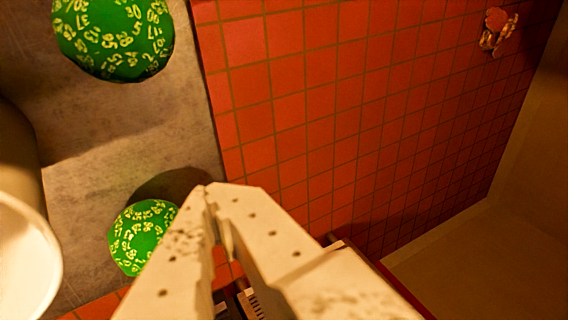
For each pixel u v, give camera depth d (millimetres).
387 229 2256
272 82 1221
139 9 126
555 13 2021
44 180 178
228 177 1330
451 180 2400
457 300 2150
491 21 1655
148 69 139
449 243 2529
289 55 1203
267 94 1235
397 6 1353
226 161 1287
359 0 1244
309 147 1485
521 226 2638
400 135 1802
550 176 2401
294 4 1118
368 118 1597
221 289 1648
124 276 236
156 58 138
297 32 1175
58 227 194
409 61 1551
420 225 2500
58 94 162
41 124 164
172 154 209
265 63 1169
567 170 2291
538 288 2196
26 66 150
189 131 207
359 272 65
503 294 2172
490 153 2523
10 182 100
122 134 187
